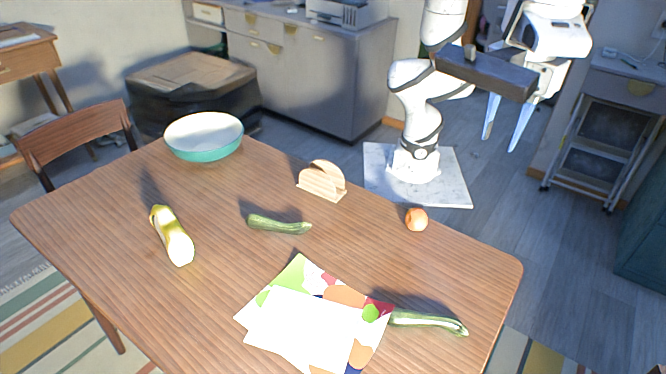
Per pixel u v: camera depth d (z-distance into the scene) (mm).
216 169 1219
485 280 915
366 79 2472
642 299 1791
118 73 2781
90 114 1416
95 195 1104
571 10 456
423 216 1000
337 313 831
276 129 2879
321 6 2309
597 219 2221
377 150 1436
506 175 2527
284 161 1265
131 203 1083
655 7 1755
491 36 3153
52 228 997
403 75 1086
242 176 1196
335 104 2542
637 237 1770
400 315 791
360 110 2570
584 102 2131
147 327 791
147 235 990
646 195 1935
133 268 907
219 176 1192
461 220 2177
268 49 2641
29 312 1626
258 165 1243
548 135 2335
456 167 1369
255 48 2709
